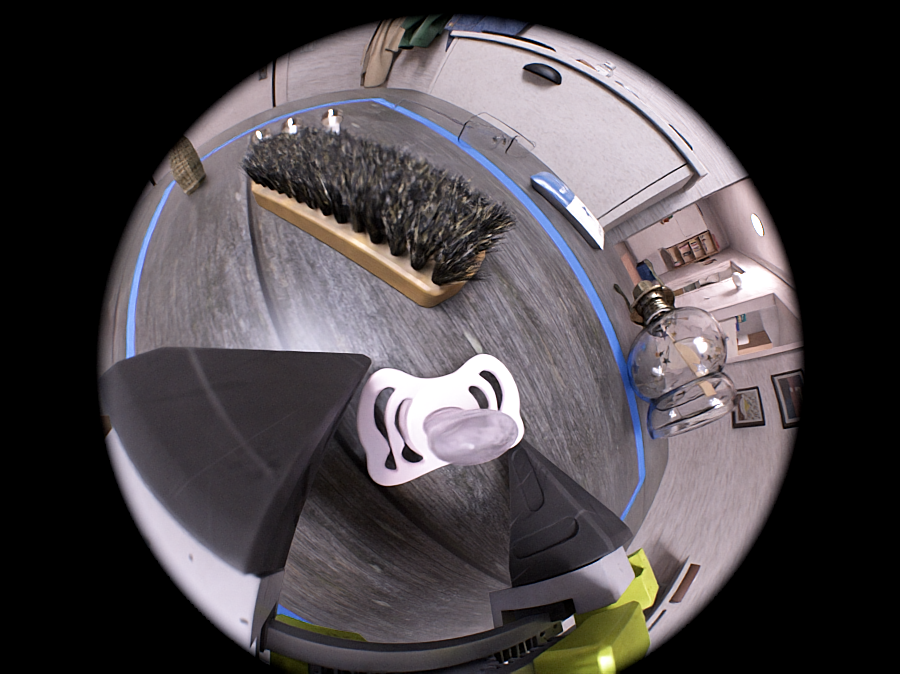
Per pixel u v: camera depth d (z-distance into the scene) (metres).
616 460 0.128
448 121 0.129
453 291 0.080
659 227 1.718
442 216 0.054
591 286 0.139
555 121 0.145
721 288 0.684
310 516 0.054
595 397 0.120
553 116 0.137
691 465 0.388
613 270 0.174
